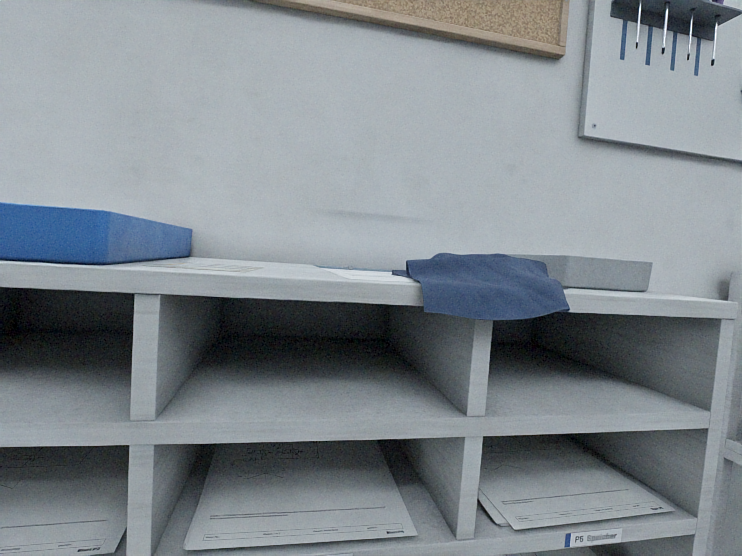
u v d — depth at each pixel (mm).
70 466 464
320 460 519
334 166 701
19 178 605
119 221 351
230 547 358
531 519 429
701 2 747
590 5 775
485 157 756
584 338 649
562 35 751
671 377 499
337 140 699
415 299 367
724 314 442
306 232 698
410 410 396
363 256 721
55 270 307
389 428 372
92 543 349
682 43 809
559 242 799
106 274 315
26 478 434
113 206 634
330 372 503
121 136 630
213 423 340
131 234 383
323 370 510
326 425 360
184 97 645
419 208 736
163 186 647
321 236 704
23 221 313
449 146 741
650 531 442
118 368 459
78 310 626
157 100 638
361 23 695
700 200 864
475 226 761
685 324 485
